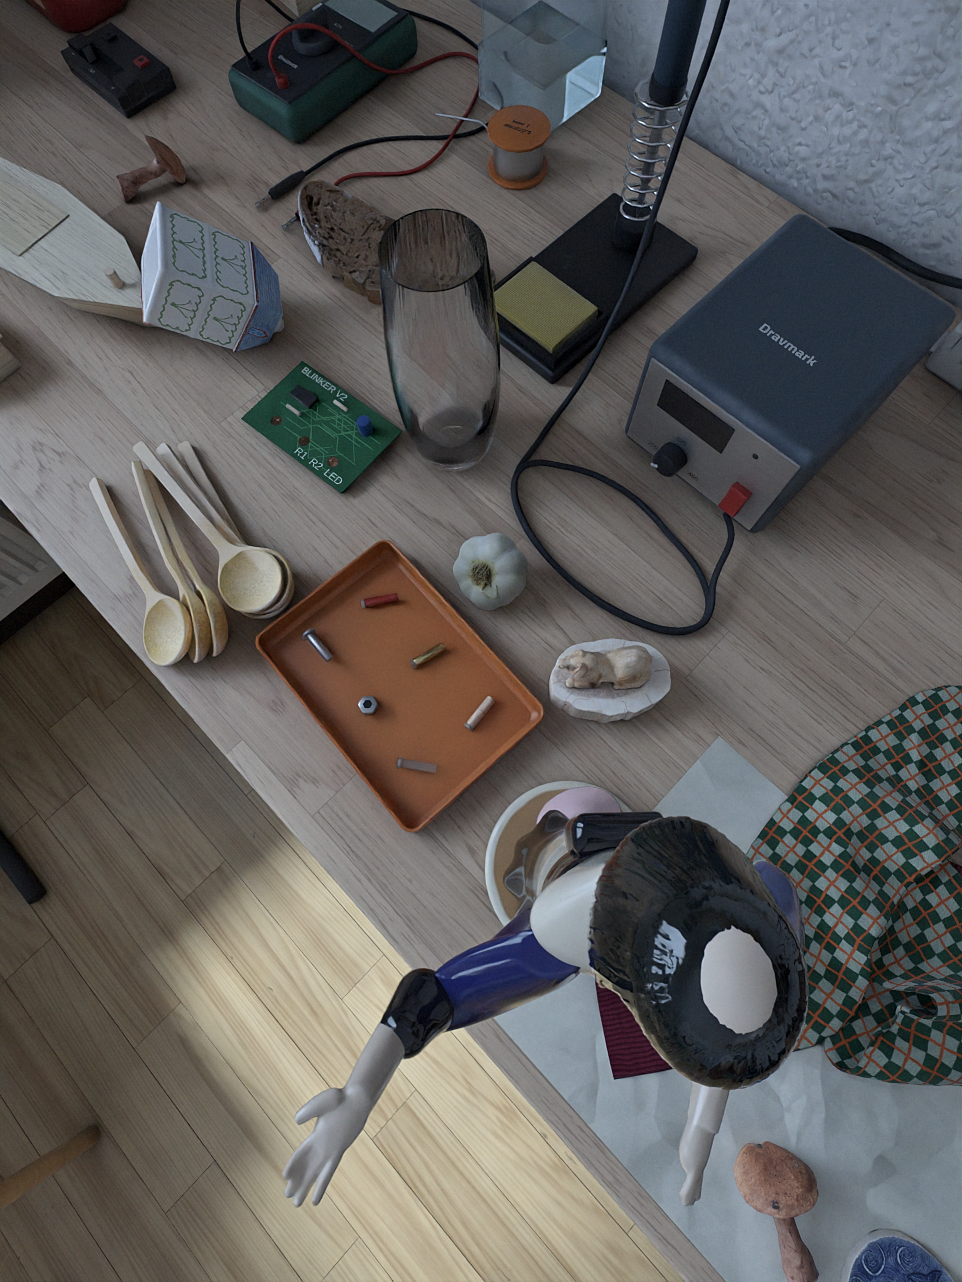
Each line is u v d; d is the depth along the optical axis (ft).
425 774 1.296
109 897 3.703
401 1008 0.511
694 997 0.300
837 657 1.367
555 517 1.479
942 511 1.468
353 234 1.686
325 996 3.529
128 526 1.489
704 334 1.248
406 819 1.267
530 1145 3.305
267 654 1.349
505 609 1.412
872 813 1.227
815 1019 1.151
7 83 1.961
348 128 1.878
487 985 0.511
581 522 1.474
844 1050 1.137
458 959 0.529
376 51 1.846
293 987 3.545
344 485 1.485
